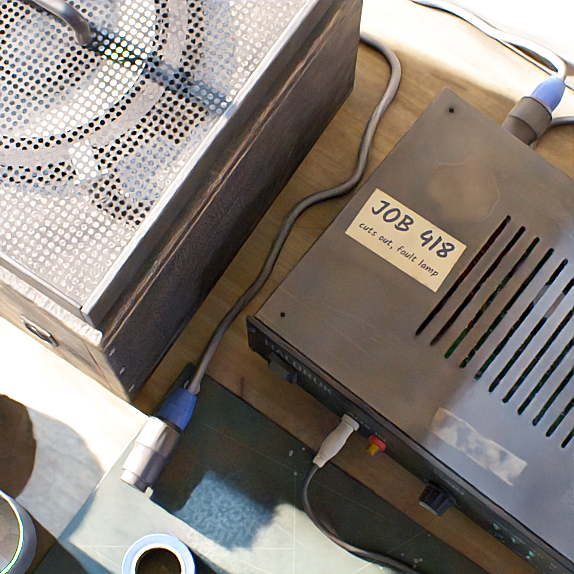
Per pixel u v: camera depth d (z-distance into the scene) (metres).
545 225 0.973
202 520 1.000
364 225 0.972
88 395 1.026
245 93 0.847
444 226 0.973
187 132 0.841
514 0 1.040
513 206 0.977
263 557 0.993
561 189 0.980
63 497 1.007
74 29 0.834
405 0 1.111
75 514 1.003
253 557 0.993
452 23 1.106
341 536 0.998
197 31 0.858
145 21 0.860
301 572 0.991
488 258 0.967
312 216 1.063
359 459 1.015
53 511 1.004
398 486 1.010
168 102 0.846
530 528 0.918
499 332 0.953
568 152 1.078
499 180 0.982
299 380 1.002
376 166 1.074
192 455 1.012
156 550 0.994
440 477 0.942
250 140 0.882
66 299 0.813
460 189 0.980
